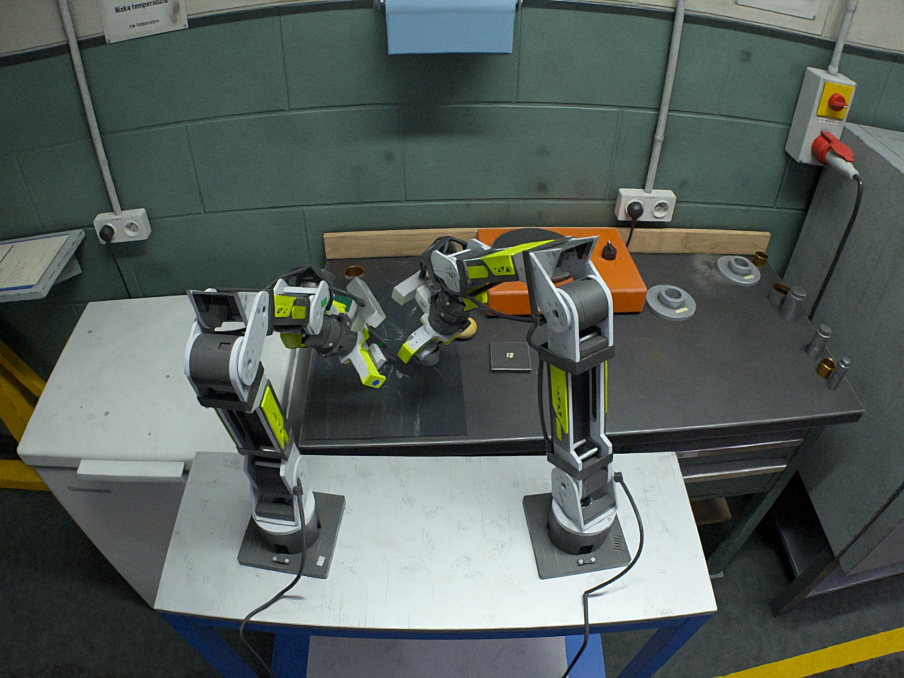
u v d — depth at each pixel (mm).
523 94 1242
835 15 1081
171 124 1218
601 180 1401
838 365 1133
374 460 997
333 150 1309
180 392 1165
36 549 1729
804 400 1147
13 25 987
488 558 867
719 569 1714
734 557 1786
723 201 1450
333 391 1159
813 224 1417
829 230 1347
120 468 1042
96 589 1652
